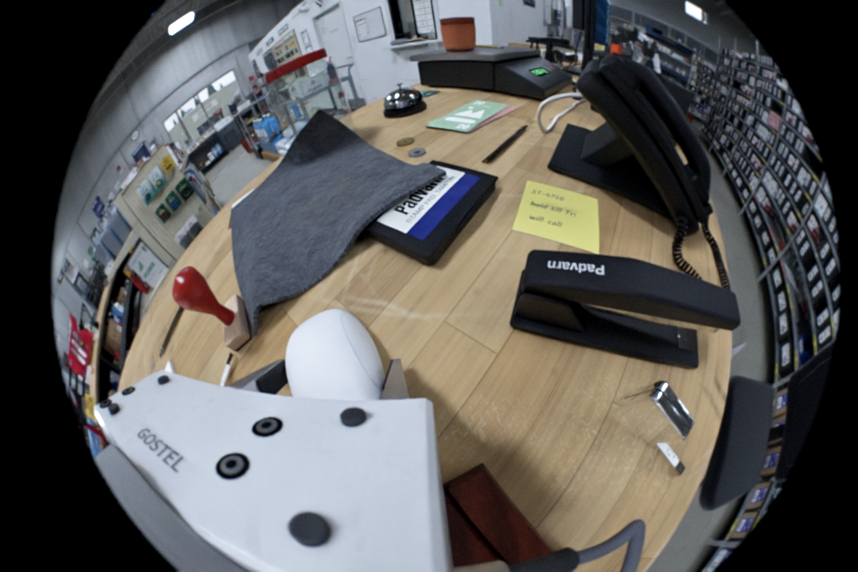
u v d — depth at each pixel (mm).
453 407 131
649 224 188
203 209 980
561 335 140
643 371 122
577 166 230
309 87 1327
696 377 107
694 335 117
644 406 89
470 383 138
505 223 203
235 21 1892
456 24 322
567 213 203
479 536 74
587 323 141
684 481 67
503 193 225
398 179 230
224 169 3488
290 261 203
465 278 178
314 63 2756
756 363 631
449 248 194
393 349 154
